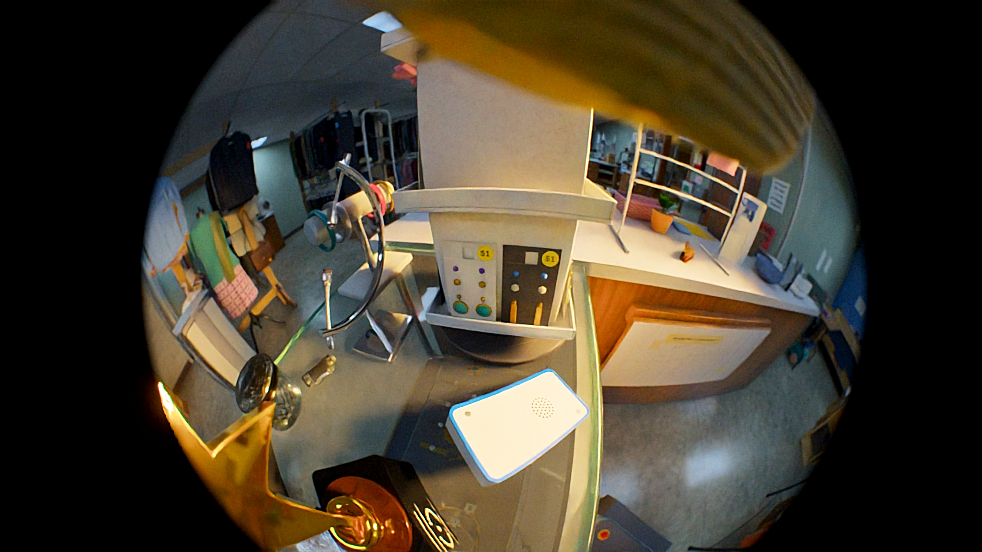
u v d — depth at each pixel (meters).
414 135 3.478
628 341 0.512
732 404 0.681
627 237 0.541
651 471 0.569
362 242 0.316
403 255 0.406
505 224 0.166
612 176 4.563
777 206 0.554
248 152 0.543
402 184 4.243
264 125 0.976
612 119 4.815
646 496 0.461
